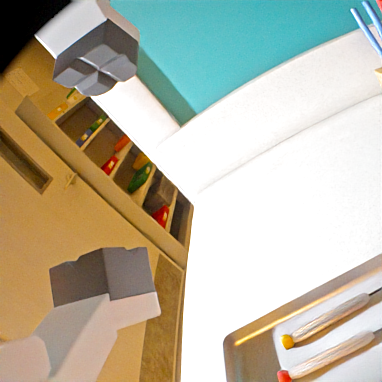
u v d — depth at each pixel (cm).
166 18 27.4
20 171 102.8
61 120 139.9
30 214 106.5
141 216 178.8
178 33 29.6
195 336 30.2
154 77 33.6
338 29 32.8
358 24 30.6
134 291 5.7
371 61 35.2
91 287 5.0
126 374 133.6
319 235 29.2
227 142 41.8
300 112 40.2
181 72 34.1
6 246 91.0
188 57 32.7
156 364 154.7
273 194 36.5
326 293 24.5
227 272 32.8
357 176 31.2
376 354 20.4
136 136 38.8
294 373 21.5
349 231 27.7
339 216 29.3
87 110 180.2
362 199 29.1
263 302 28.2
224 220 38.6
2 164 92.4
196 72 34.6
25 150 106.9
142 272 6.0
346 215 29.0
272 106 38.9
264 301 28.2
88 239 139.3
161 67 32.7
